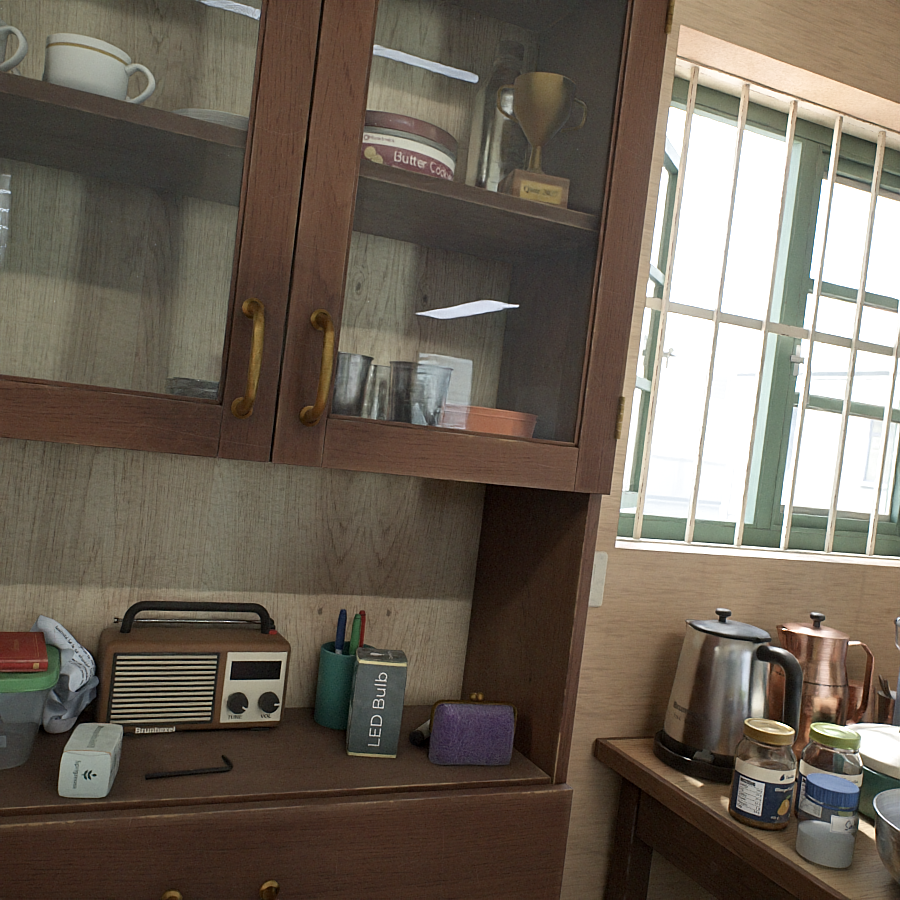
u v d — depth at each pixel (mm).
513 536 1214
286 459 887
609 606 1429
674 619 1483
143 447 832
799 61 1504
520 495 1208
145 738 1039
